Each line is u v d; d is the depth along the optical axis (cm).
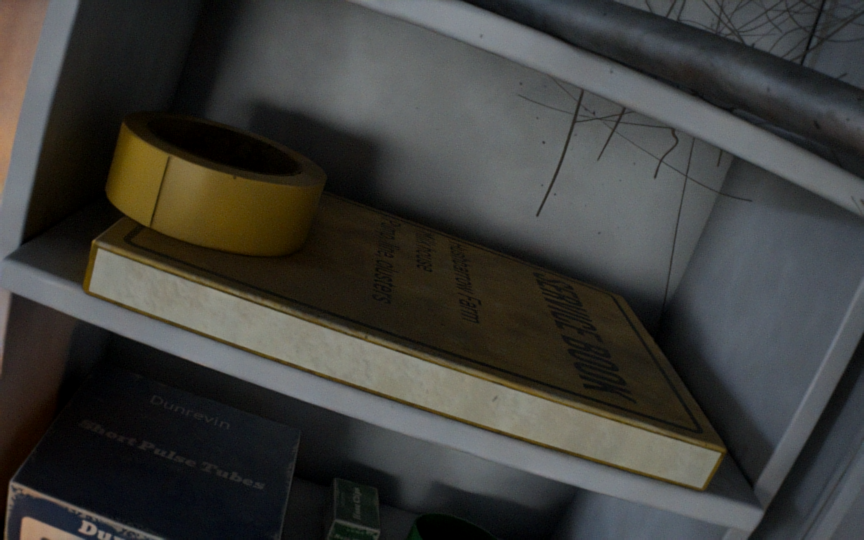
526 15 32.7
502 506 64.3
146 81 46.9
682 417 37.6
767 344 43.1
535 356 38.5
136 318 34.1
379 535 55.9
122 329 34.2
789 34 53.5
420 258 46.9
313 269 38.8
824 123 22.3
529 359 37.8
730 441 43.4
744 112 55.4
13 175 34.6
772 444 39.1
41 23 53.9
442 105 54.8
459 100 54.7
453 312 40.2
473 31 31.6
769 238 46.8
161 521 40.9
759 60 24.3
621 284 58.5
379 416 35.3
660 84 32.2
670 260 57.9
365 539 55.6
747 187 51.9
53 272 34.0
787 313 42.1
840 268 38.1
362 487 59.9
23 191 34.9
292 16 53.1
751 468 40.2
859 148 21.6
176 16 47.7
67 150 37.8
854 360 39.2
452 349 35.6
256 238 37.1
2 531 44.4
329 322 33.7
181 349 34.5
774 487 39.2
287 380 34.8
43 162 35.2
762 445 40.0
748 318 46.4
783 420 38.9
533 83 54.3
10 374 39.4
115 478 42.6
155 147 35.2
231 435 51.5
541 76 54.2
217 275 33.8
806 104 22.7
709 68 25.6
